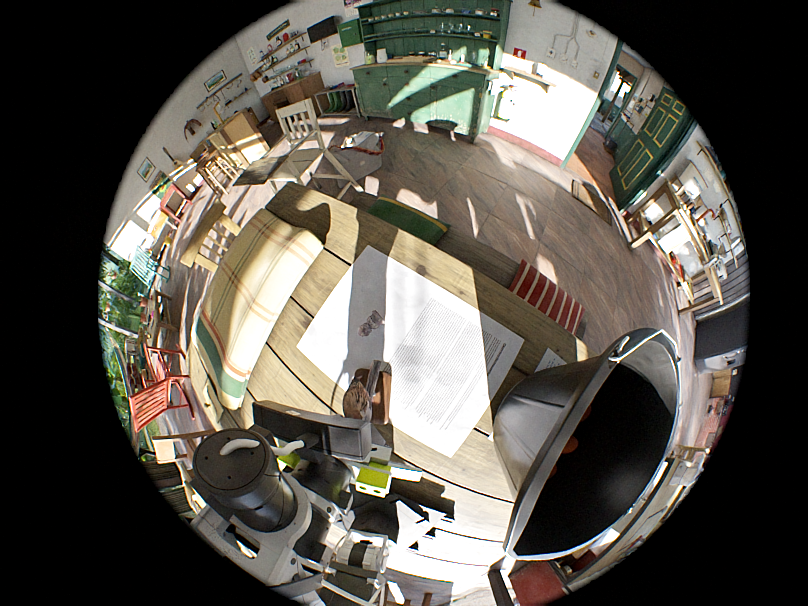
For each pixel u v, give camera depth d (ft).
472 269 1.432
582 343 1.255
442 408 1.177
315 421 0.414
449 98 4.075
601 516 0.253
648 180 2.815
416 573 0.600
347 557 0.342
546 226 4.488
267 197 5.165
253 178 2.164
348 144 5.701
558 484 0.689
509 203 4.683
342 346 1.297
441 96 4.102
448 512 0.924
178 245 5.273
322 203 1.662
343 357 1.276
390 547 0.578
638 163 3.131
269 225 1.468
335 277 1.438
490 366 1.243
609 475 0.477
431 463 1.066
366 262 1.463
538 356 1.248
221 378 0.988
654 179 2.522
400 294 1.389
